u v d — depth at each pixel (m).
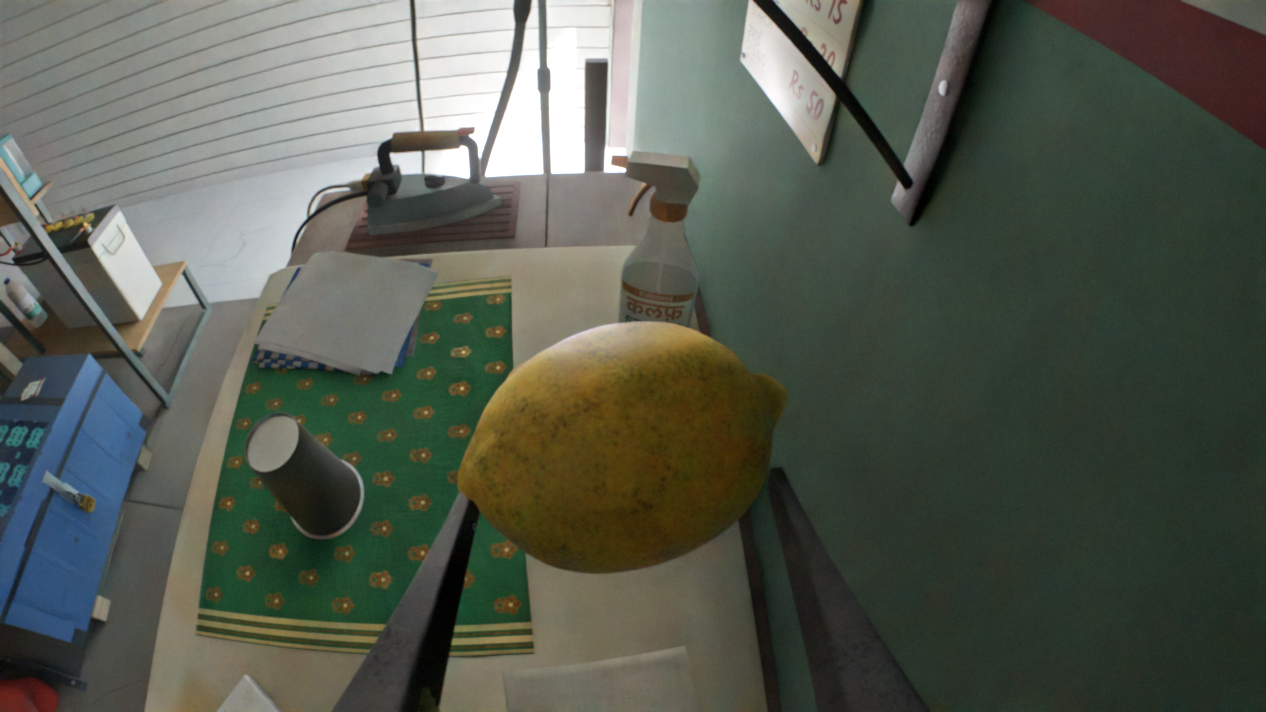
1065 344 0.152
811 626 0.112
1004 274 0.188
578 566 0.142
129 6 1.467
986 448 0.202
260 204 2.222
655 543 0.137
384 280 0.646
